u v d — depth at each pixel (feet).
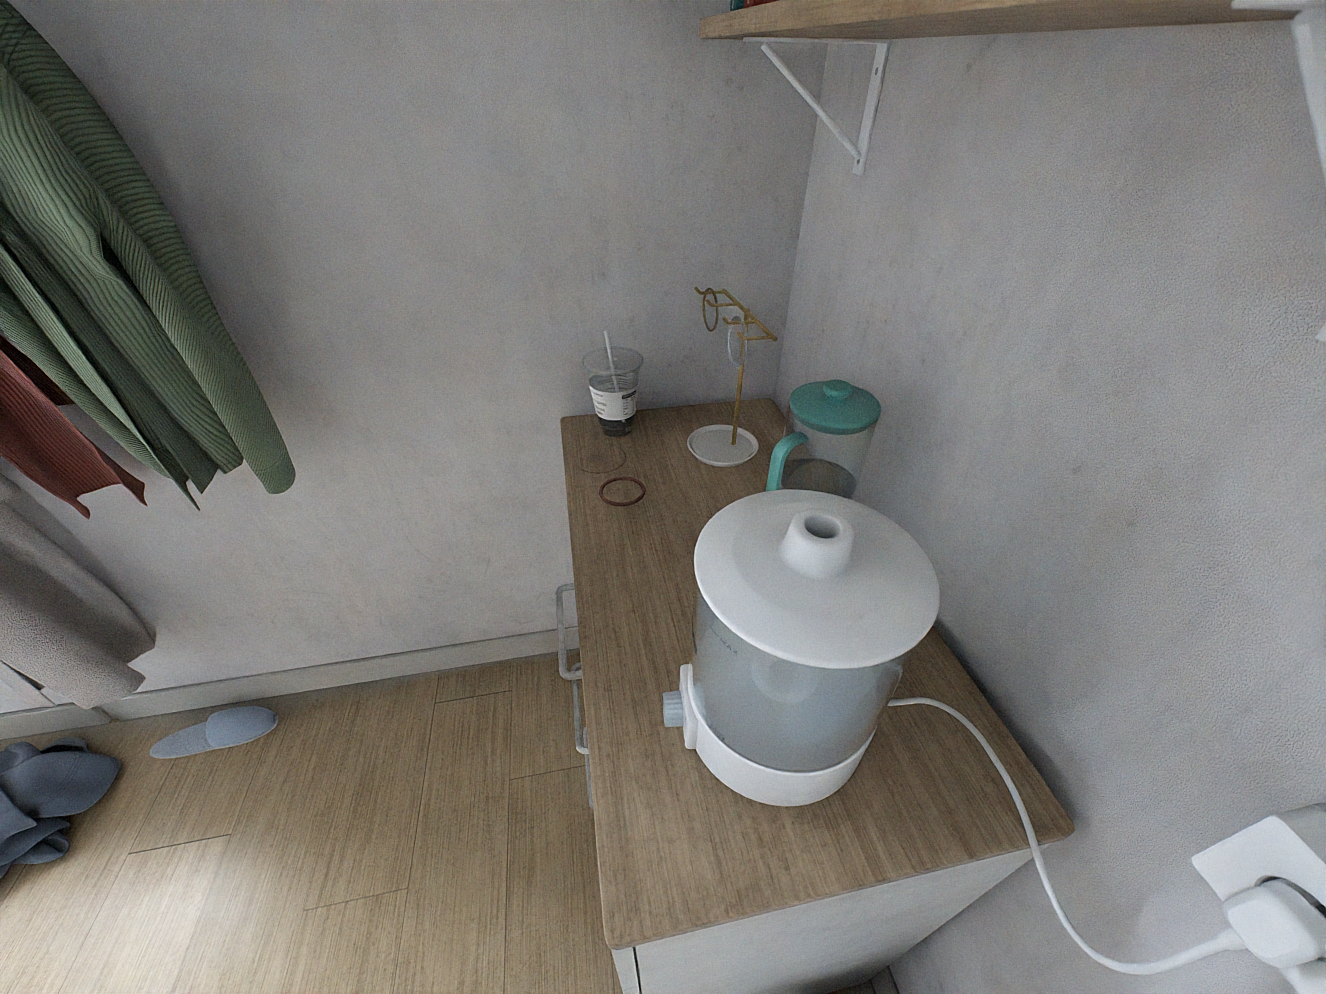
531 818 3.857
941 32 1.515
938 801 1.624
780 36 1.886
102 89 2.115
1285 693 1.100
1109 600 1.452
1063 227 1.451
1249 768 1.179
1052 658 1.660
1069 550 1.555
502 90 2.353
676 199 2.763
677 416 3.357
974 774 1.686
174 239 2.264
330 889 3.520
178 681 4.284
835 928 1.867
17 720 4.164
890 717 1.830
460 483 3.610
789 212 2.912
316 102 2.261
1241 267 1.085
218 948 3.284
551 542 4.111
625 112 2.489
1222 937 1.105
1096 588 1.485
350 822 3.828
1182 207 1.173
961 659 2.083
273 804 3.916
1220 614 1.197
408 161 2.448
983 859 1.551
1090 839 1.605
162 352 2.314
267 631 4.127
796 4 1.384
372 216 2.556
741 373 2.788
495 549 4.045
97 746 4.234
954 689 1.913
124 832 3.768
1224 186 1.096
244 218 2.465
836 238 2.613
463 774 4.089
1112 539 1.423
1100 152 1.331
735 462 2.914
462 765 4.141
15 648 2.983
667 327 3.193
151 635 3.929
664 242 2.885
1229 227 1.097
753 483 2.833
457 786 4.022
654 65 2.400
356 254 2.643
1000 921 2.046
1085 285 1.410
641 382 3.391
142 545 3.441
